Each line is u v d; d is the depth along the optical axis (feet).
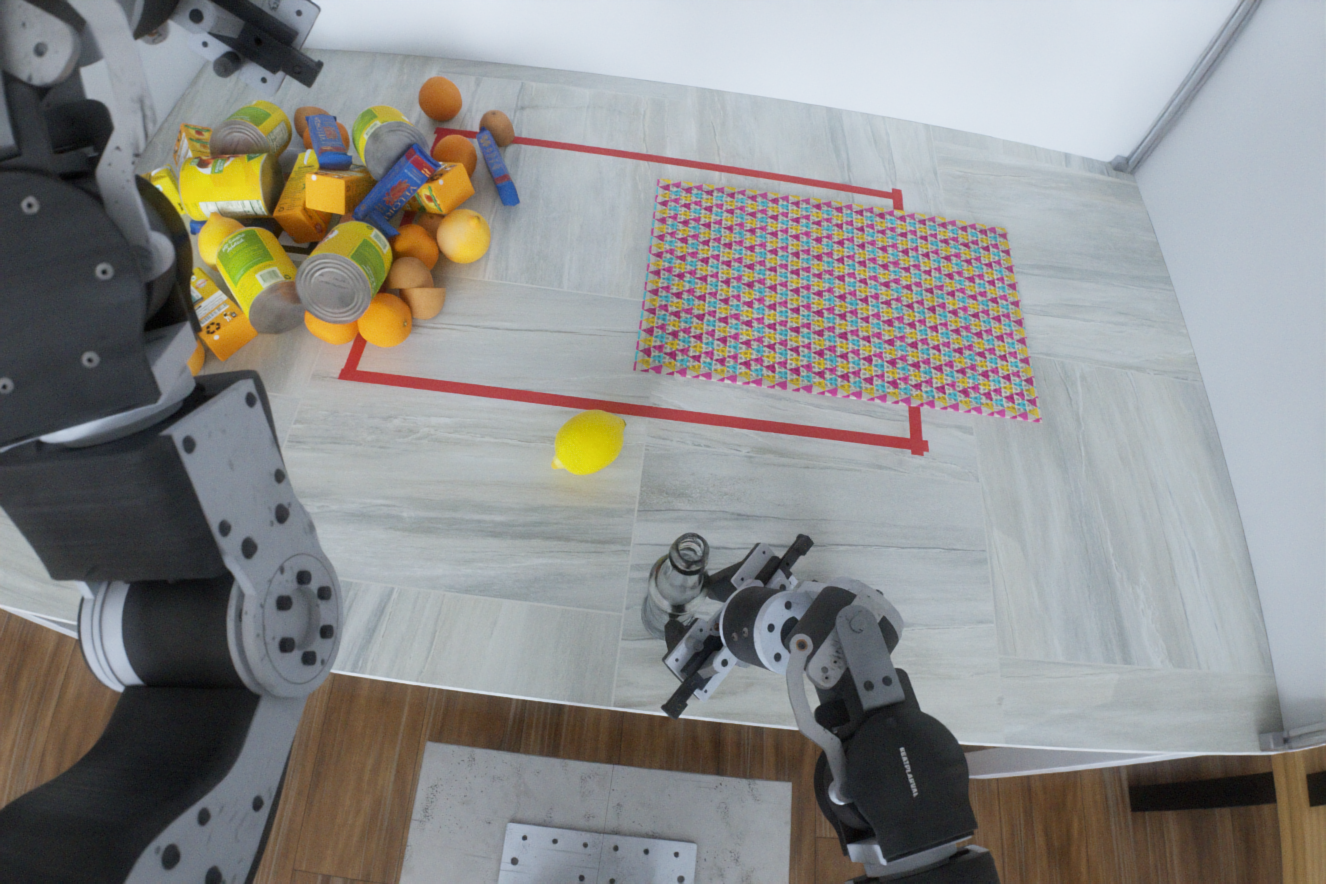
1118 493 2.548
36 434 0.575
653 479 2.413
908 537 2.396
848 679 1.318
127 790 0.637
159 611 0.754
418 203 2.725
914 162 3.273
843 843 1.337
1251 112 2.595
